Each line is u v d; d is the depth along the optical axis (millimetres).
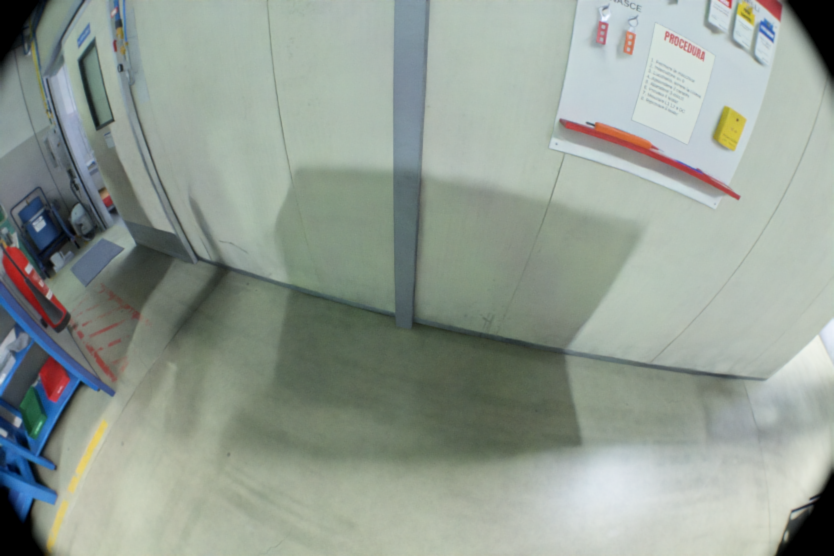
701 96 407
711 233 651
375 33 609
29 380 559
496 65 601
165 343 1231
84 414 762
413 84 652
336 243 1235
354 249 1230
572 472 881
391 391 1184
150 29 596
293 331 1390
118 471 643
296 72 732
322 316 1474
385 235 1126
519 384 1211
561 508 773
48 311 538
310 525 732
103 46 576
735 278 695
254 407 1063
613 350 1210
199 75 771
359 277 1352
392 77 696
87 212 1888
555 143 688
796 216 392
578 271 972
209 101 856
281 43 662
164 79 791
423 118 752
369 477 900
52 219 1677
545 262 994
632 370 1222
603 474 848
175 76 778
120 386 967
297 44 661
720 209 584
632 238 803
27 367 561
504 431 1046
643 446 904
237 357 1240
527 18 485
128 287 1518
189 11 559
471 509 810
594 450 938
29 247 1216
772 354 800
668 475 761
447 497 849
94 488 513
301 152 952
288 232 1275
